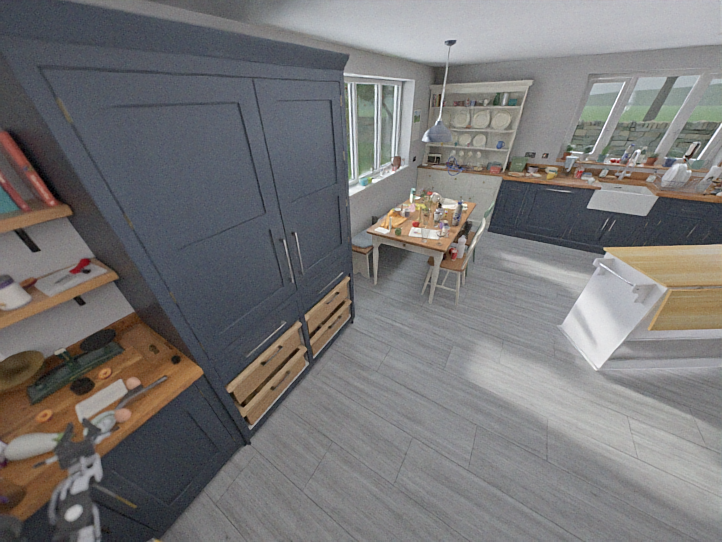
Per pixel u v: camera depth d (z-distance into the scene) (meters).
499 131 3.808
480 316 2.623
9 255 0.987
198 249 1.013
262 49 0.979
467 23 1.601
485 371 2.101
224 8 1.226
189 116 0.868
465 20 1.535
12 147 0.807
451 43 2.078
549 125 3.640
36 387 1.042
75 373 1.105
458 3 1.248
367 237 3.130
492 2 1.247
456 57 3.028
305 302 1.737
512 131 3.728
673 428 1.715
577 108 3.534
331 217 1.732
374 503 1.434
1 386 0.964
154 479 1.166
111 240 0.853
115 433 0.936
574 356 2.200
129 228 0.807
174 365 1.173
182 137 0.868
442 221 2.656
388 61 2.811
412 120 3.773
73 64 0.624
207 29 0.800
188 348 1.096
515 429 1.733
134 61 0.712
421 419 1.800
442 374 2.087
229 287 1.196
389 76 2.913
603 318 1.967
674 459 1.571
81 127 0.663
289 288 1.553
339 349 2.319
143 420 0.998
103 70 0.669
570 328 2.281
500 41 2.178
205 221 1.014
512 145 3.978
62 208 0.912
